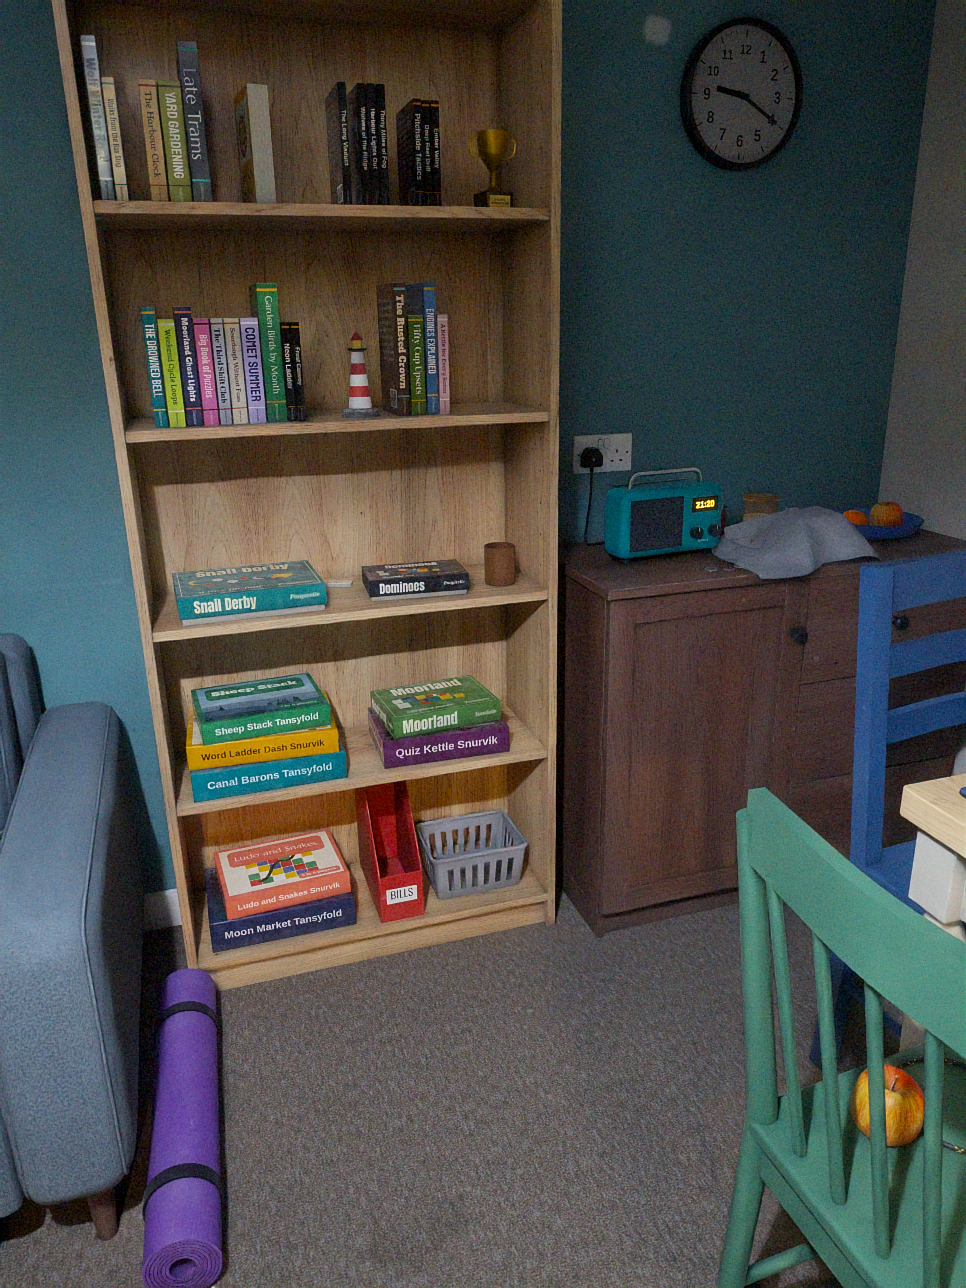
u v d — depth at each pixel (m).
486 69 1.835
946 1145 1.031
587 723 2.032
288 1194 1.514
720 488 2.050
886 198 2.212
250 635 2.028
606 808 1.999
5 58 1.623
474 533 2.115
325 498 1.989
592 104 1.944
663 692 1.964
